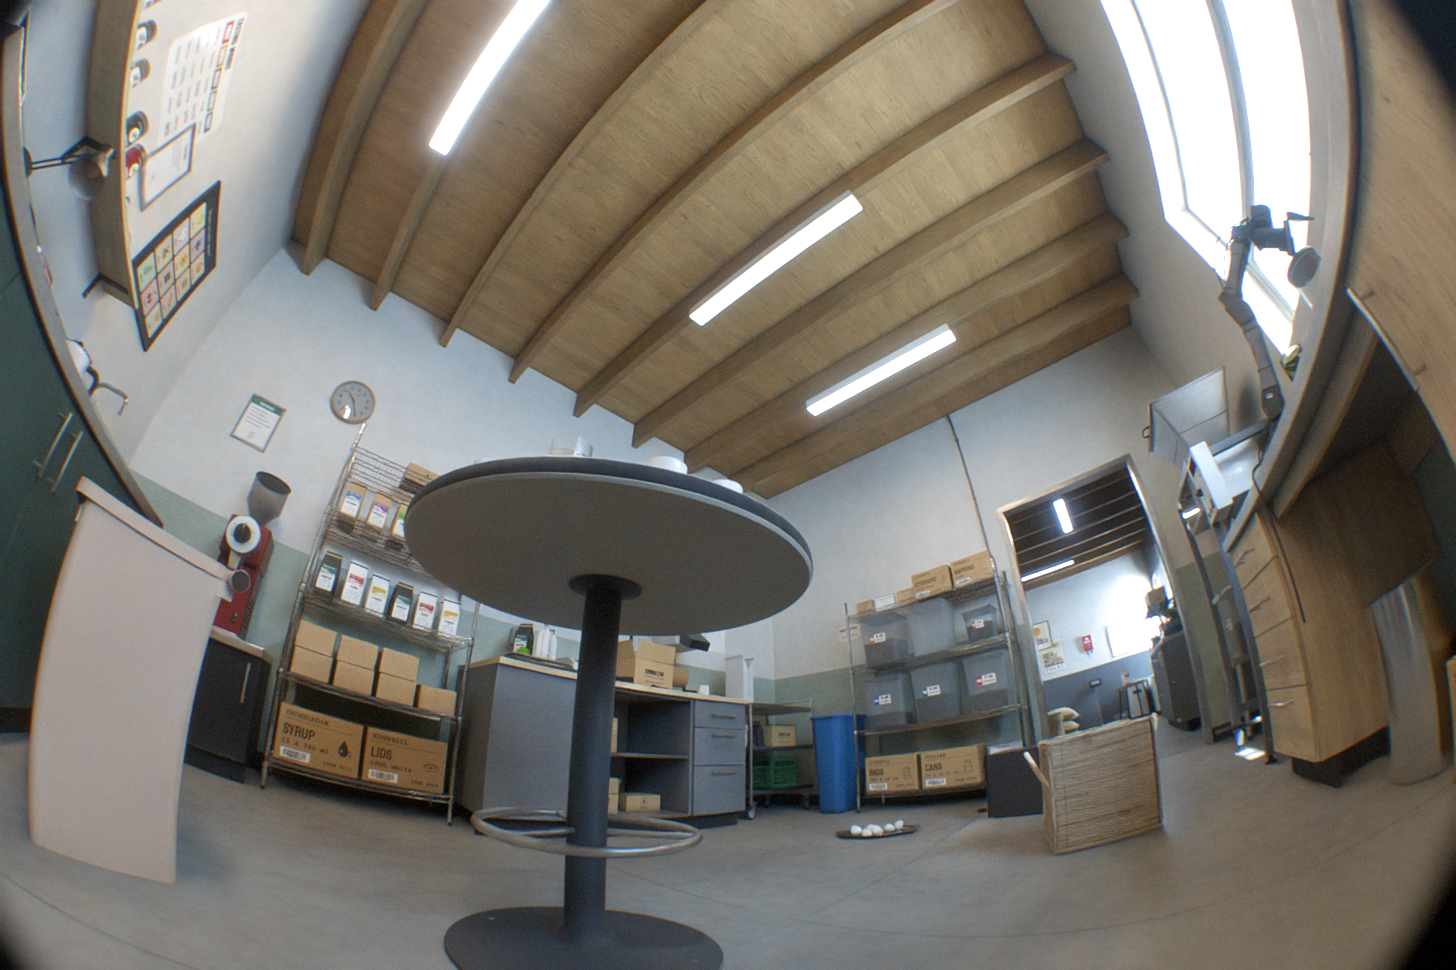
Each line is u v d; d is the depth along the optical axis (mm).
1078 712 6321
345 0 976
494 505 802
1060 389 3243
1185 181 1200
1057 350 3218
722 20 1551
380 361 2674
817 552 4577
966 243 2550
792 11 1490
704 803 2453
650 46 1668
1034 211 2250
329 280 2494
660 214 2312
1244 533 870
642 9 1493
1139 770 950
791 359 3554
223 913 298
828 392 3463
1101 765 1039
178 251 1063
